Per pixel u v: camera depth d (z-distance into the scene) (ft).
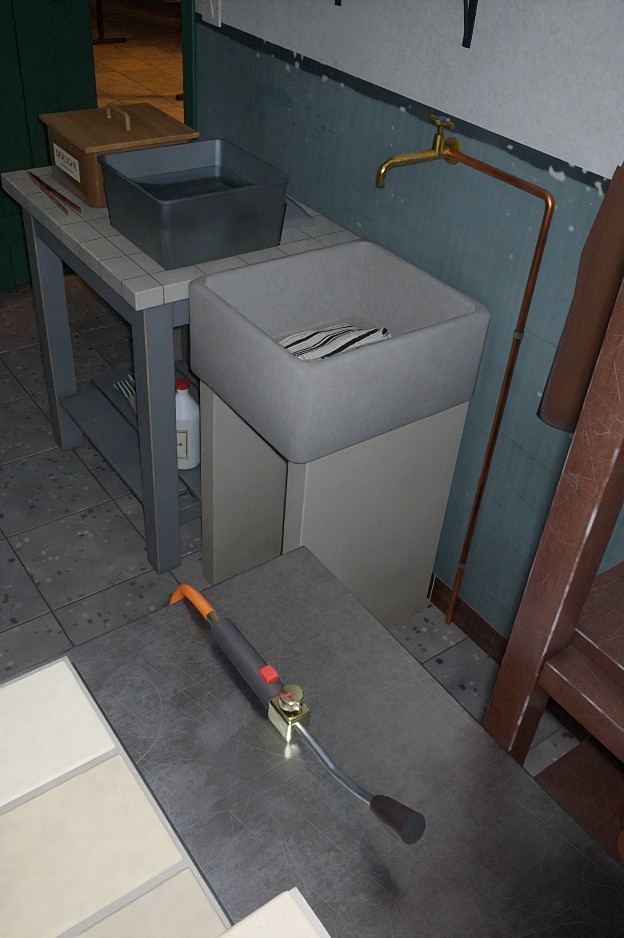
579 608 2.611
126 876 2.076
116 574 7.043
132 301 5.425
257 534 6.925
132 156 5.969
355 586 6.149
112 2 25.556
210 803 2.467
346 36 5.742
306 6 5.976
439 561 6.773
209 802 2.470
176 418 6.877
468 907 2.283
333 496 5.404
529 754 5.958
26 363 9.485
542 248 4.903
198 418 6.967
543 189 4.776
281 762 2.588
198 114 7.608
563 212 4.764
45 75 9.749
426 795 2.535
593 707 2.560
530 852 2.417
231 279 5.527
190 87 7.501
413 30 5.242
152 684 2.781
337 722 2.715
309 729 2.687
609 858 2.419
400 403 5.268
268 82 6.613
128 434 7.540
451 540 6.558
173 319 5.855
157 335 5.745
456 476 6.264
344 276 6.110
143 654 2.875
